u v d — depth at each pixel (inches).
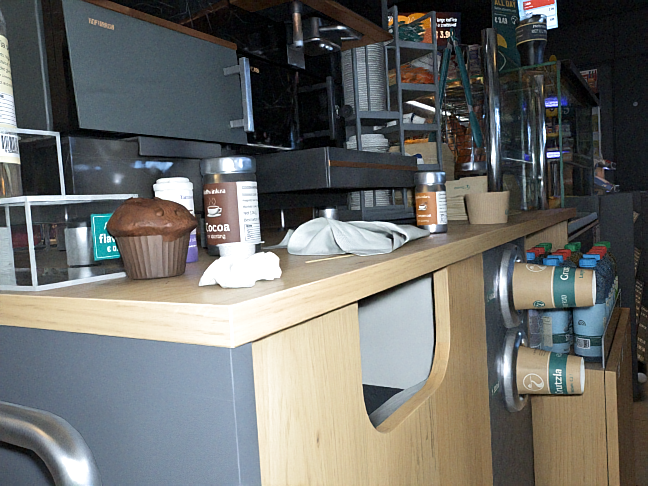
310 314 15.18
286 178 31.60
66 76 23.24
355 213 45.56
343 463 18.16
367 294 18.17
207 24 30.41
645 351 107.22
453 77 192.03
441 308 27.83
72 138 23.65
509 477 37.62
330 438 17.49
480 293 32.53
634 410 97.54
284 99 36.95
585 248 79.76
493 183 45.54
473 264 31.43
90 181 24.35
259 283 15.73
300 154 30.97
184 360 13.34
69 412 15.90
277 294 13.88
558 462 43.62
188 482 13.64
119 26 25.21
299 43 32.90
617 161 178.91
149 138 25.73
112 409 14.90
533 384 36.67
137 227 17.68
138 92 25.79
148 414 14.18
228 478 12.94
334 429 17.71
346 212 46.84
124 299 14.28
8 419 14.71
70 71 23.08
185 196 23.62
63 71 23.31
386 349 36.58
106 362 14.86
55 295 15.92
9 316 16.91
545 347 48.55
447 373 27.20
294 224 50.96
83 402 15.53
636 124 175.32
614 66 177.05
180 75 28.22
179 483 13.81
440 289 27.77
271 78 35.75
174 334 13.33
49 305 15.81
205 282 15.60
